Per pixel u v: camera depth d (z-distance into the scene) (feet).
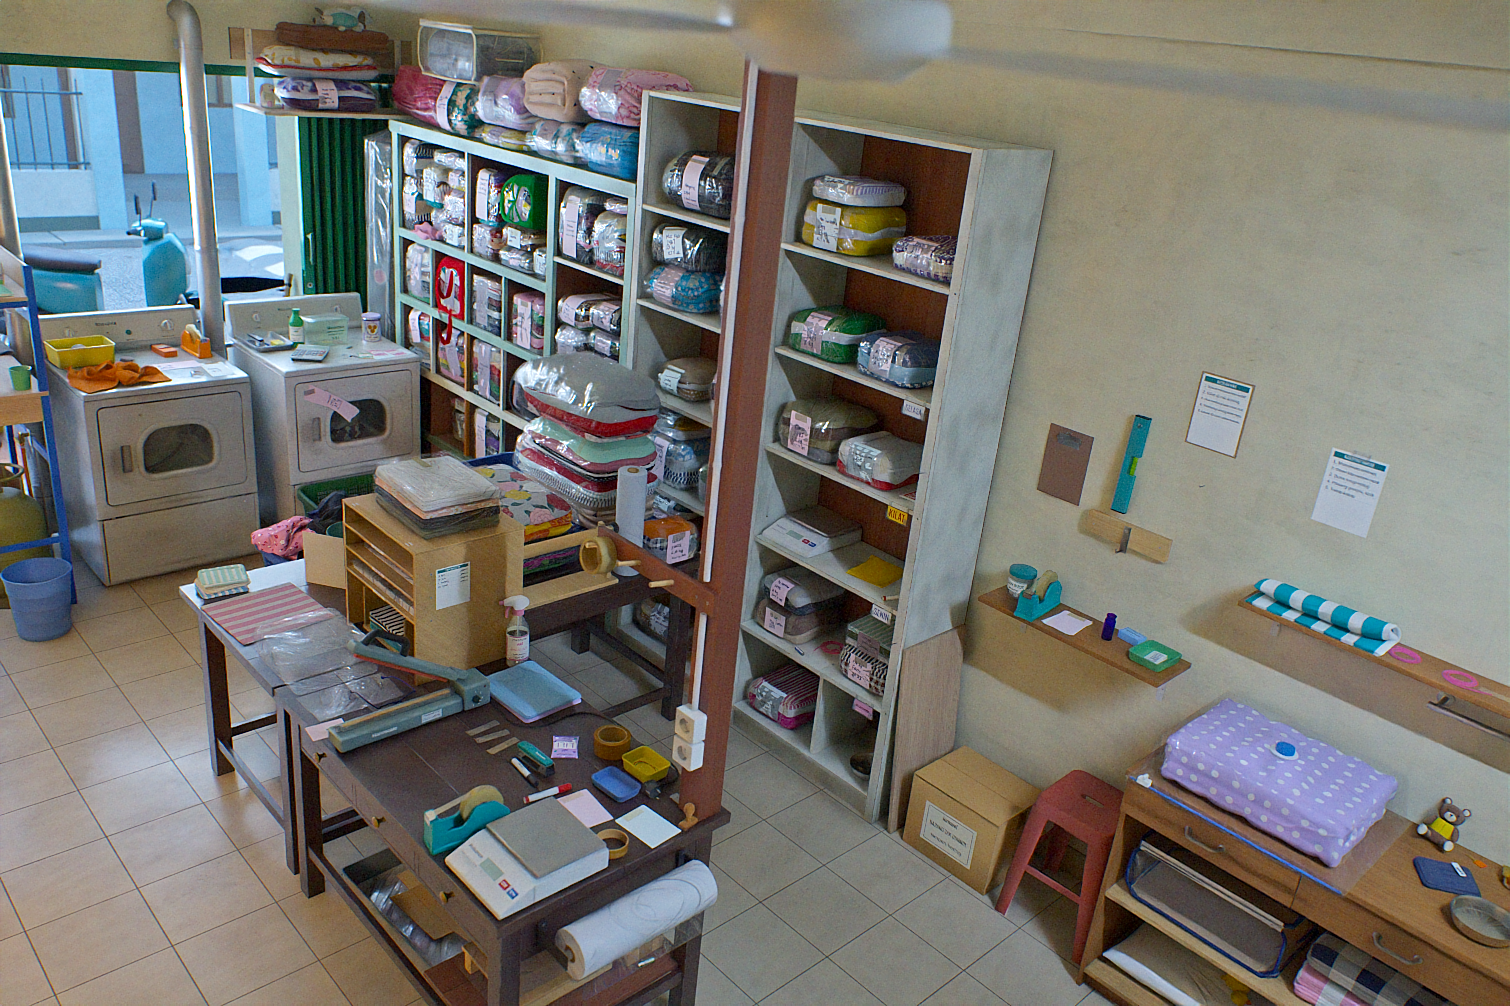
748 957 11.589
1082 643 11.834
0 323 26.318
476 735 10.583
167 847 12.200
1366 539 10.222
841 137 13.079
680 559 14.311
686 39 15.252
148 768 13.364
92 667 15.147
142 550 17.146
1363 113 2.851
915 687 13.165
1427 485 9.778
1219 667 11.475
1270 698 11.152
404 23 19.656
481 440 18.733
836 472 13.290
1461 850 10.034
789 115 7.745
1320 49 9.547
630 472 13.476
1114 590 12.171
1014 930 12.333
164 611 16.641
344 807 13.079
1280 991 10.221
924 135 11.720
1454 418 9.532
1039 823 12.061
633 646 16.787
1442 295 9.422
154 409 16.579
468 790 9.837
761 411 8.551
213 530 17.789
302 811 11.322
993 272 11.629
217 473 17.528
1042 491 12.562
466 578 11.206
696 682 9.290
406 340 20.137
